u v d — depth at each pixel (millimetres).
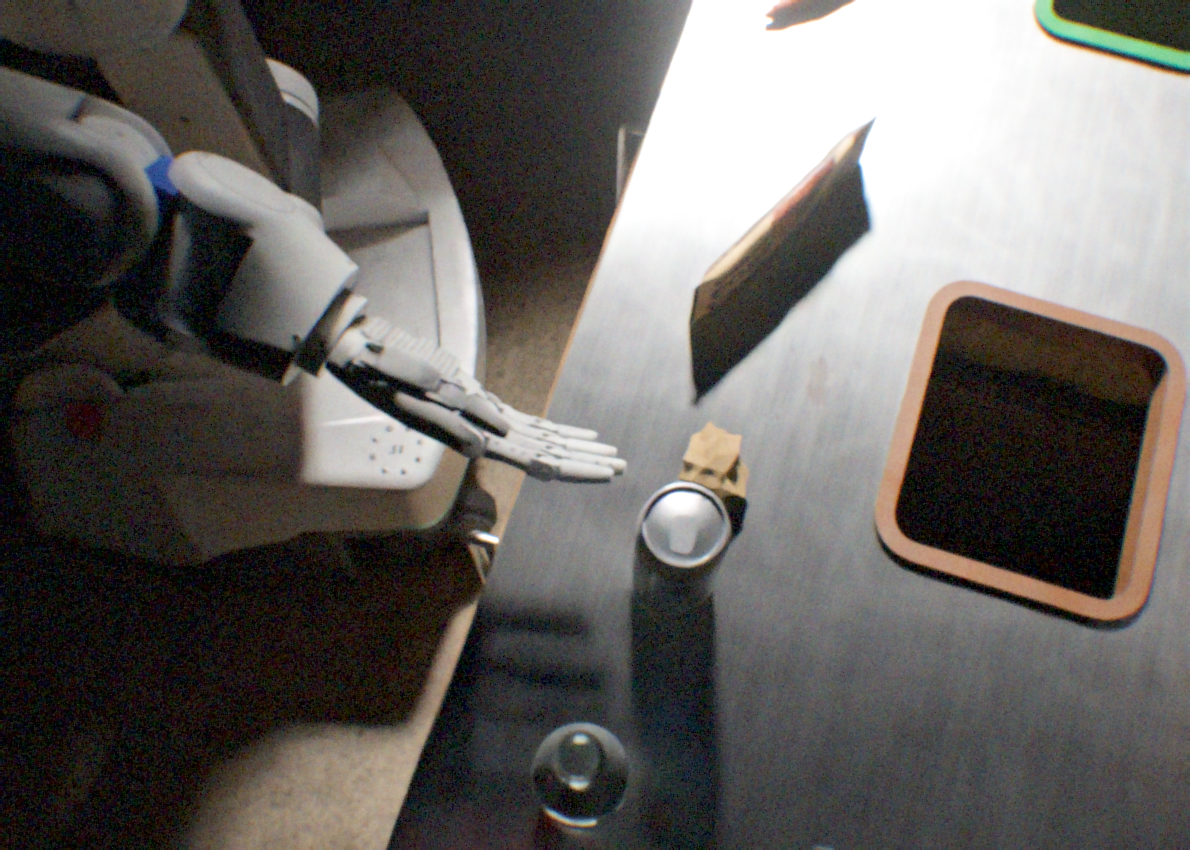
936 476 1396
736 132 960
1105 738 812
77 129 664
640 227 933
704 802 797
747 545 853
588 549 851
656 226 933
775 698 819
